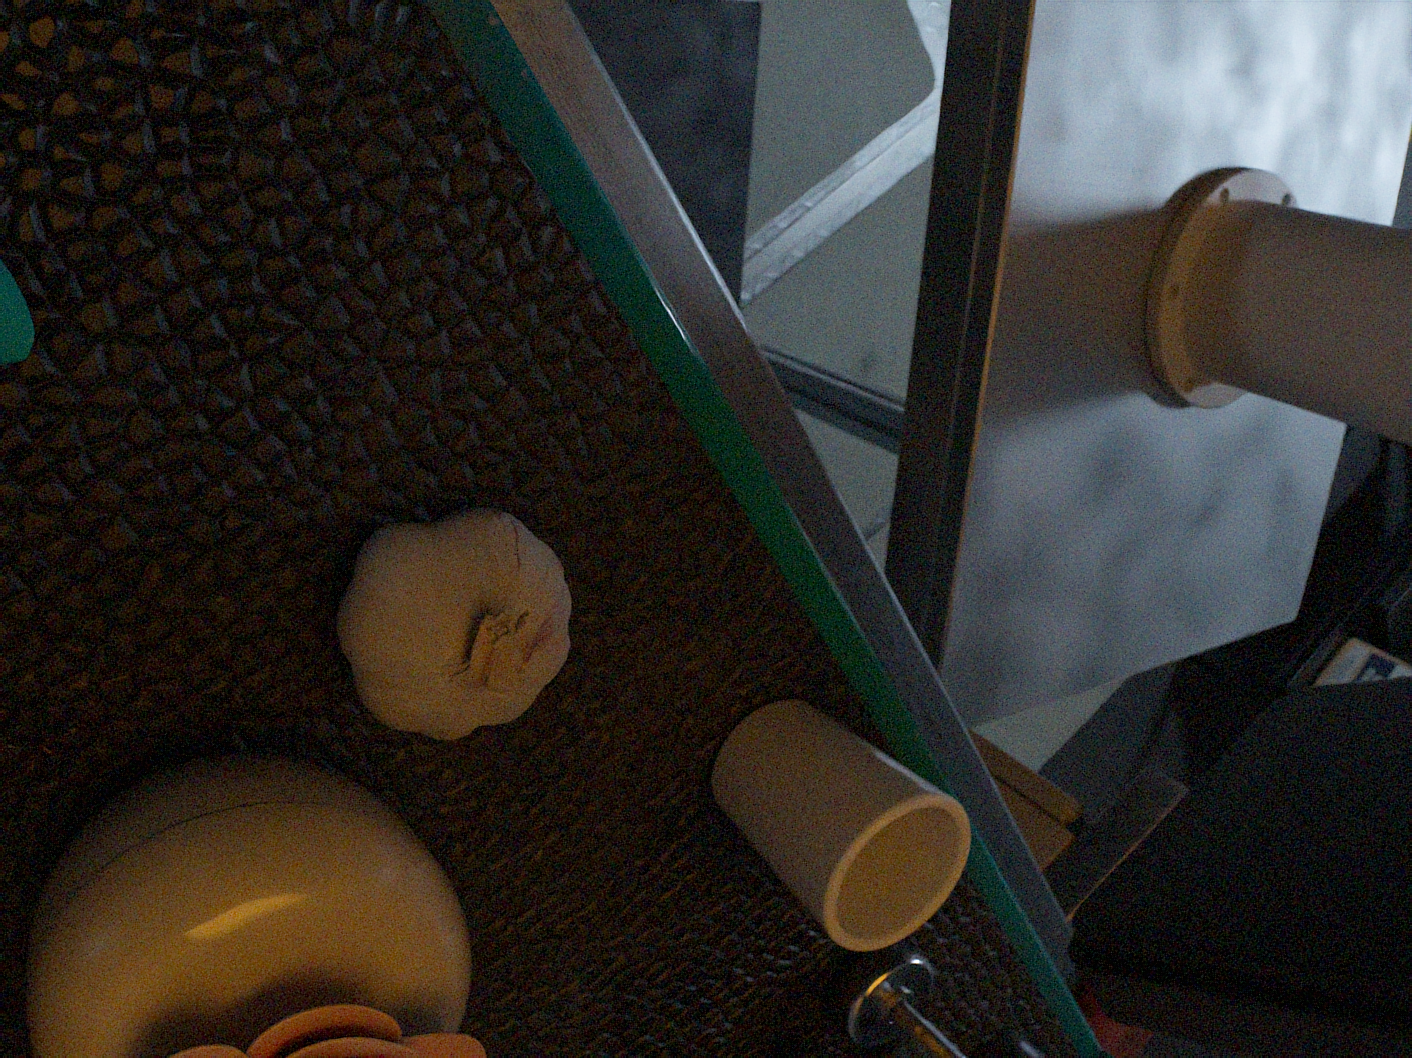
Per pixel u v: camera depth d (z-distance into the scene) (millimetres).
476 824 294
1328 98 574
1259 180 549
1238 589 690
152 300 210
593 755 307
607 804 315
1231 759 85
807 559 327
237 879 196
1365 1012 55
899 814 283
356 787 235
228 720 248
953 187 509
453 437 254
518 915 313
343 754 267
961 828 300
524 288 250
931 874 311
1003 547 556
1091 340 537
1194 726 2447
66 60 187
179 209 207
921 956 398
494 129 234
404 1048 195
